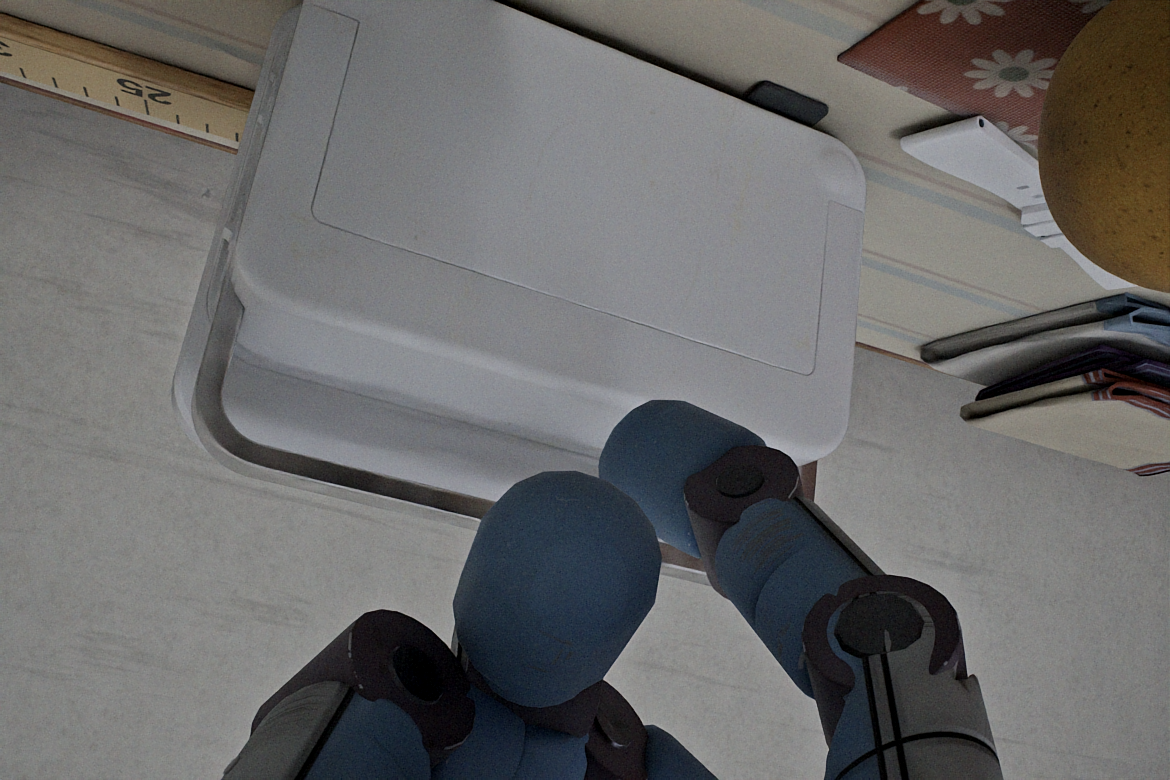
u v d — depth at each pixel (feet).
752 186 0.975
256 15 1.066
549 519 0.384
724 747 1.691
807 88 0.996
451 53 0.890
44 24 1.175
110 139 1.525
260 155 0.816
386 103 0.857
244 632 1.498
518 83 0.908
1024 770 1.851
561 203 0.896
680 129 0.960
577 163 0.911
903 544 1.833
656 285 0.911
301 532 1.537
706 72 1.004
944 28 0.862
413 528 1.586
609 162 0.923
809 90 0.998
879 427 1.848
